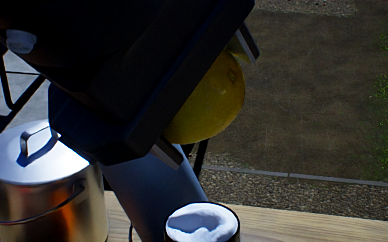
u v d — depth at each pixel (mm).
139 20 296
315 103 2798
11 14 272
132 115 352
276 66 3062
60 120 368
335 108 2761
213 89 421
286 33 3320
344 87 2890
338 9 3514
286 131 2645
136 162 736
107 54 322
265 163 2486
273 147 2564
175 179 758
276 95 2862
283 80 2959
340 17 3437
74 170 786
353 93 2848
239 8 372
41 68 335
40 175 779
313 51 3160
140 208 761
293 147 2558
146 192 750
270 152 2539
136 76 342
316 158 2497
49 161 795
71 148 382
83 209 813
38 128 809
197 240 657
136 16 294
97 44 295
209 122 426
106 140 354
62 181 779
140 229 782
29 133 802
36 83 2988
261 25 3403
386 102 2781
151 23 331
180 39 353
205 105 421
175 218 676
